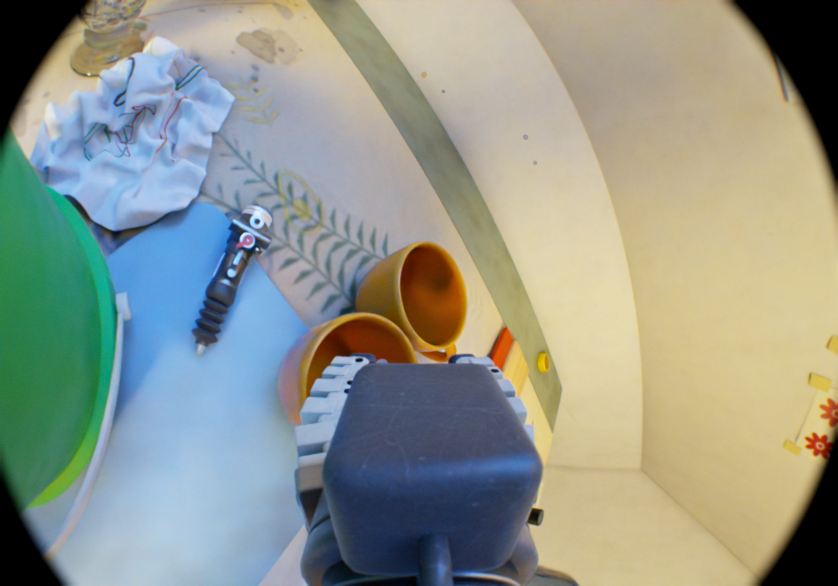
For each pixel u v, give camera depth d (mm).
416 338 206
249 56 203
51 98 64
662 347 464
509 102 400
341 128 285
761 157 130
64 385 51
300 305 227
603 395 683
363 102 317
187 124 146
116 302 103
